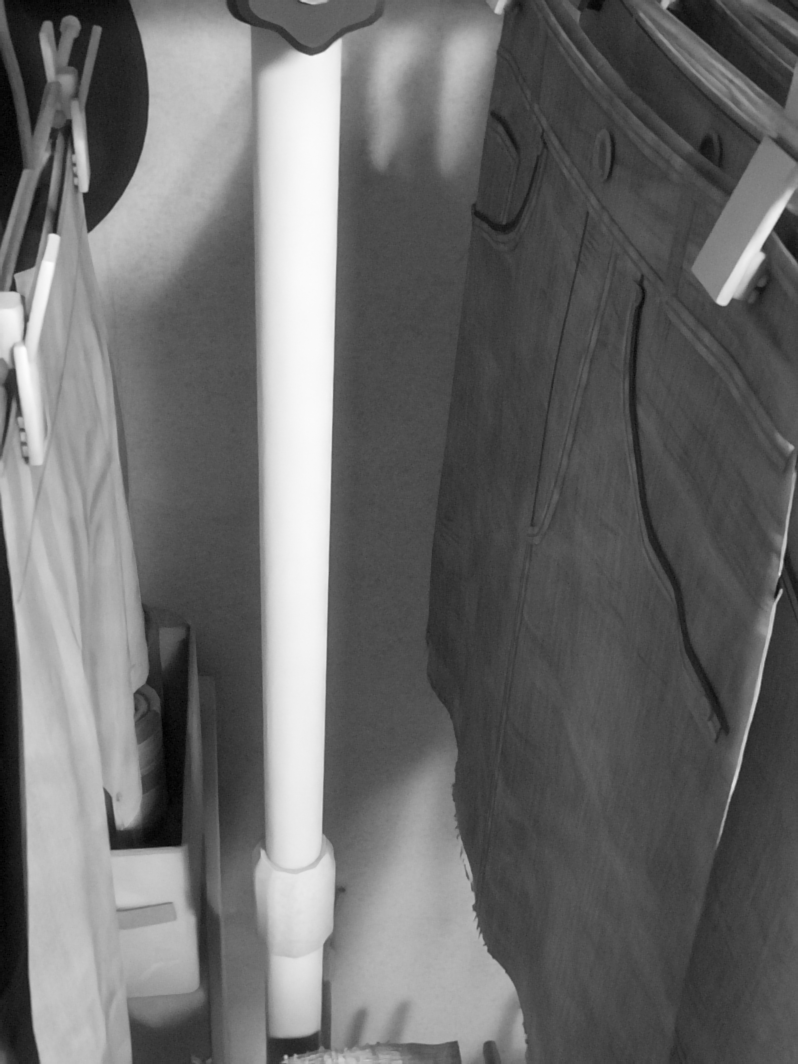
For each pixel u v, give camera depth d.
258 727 1.146
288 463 0.452
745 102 0.298
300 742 0.543
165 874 0.731
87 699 0.390
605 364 0.404
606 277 0.401
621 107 0.382
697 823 0.342
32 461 0.328
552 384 0.461
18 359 0.309
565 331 0.446
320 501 0.468
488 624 0.602
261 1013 1.434
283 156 0.383
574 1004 0.485
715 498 0.321
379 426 0.963
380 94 0.806
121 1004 0.466
